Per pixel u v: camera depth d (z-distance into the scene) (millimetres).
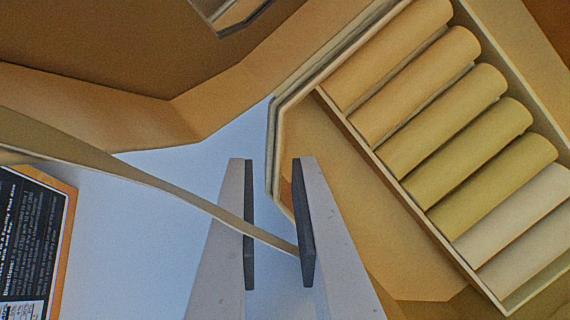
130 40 58
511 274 151
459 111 137
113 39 55
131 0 50
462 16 134
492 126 140
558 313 139
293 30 113
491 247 148
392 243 173
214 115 102
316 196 87
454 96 138
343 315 63
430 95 139
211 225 79
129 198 259
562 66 163
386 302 148
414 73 135
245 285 79
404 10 134
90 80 60
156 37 64
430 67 134
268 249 251
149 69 72
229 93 108
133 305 238
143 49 64
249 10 88
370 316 62
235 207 83
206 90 104
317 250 74
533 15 158
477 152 140
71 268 244
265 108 283
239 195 86
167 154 270
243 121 280
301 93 105
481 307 164
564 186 145
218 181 265
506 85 138
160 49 68
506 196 146
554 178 146
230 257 72
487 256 149
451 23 143
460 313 169
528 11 158
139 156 269
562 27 149
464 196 147
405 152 139
